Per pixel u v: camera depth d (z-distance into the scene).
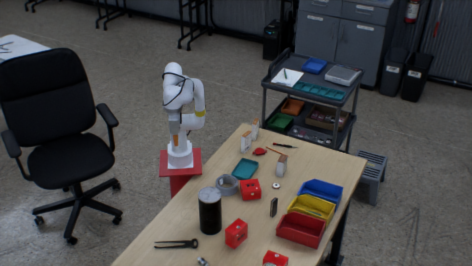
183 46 5.487
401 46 4.831
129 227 3.186
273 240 2.108
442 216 3.303
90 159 2.945
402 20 4.698
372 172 3.332
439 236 3.152
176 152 2.422
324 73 3.175
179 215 2.227
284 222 2.192
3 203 3.358
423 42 4.709
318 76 3.140
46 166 2.886
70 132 3.146
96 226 3.189
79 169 2.871
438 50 4.681
